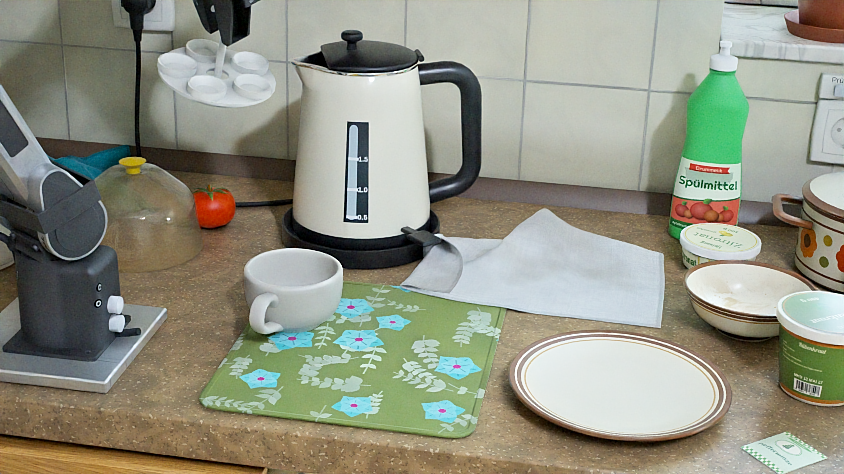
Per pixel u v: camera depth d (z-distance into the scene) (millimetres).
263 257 1248
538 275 1367
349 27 1550
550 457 1037
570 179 1574
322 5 1546
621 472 1020
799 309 1130
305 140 1369
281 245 1425
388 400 1108
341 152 1341
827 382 1112
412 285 1318
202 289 1312
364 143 1335
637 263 1402
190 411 1086
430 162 1599
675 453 1048
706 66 1492
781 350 1139
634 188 1564
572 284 1349
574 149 1559
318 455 1064
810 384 1119
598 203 1558
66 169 1138
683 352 1177
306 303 1187
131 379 1134
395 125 1341
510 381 1113
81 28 1613
